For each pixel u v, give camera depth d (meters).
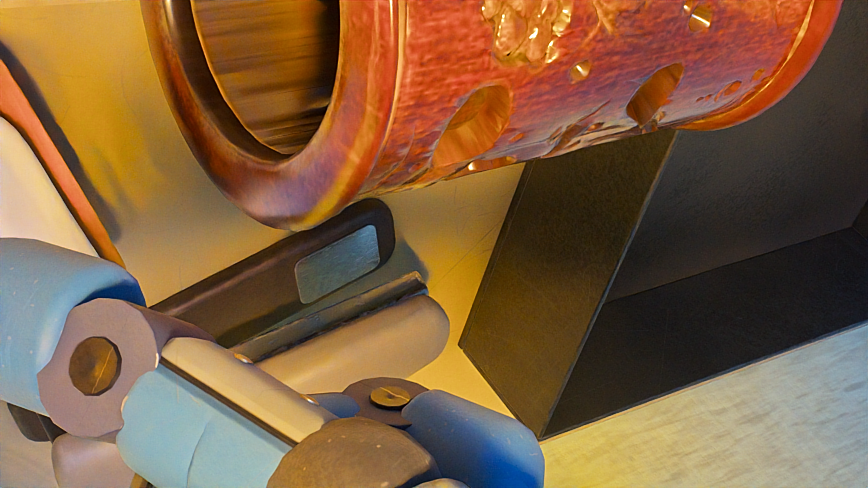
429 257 0.594
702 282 0.723
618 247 0.551
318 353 0.503
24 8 0.403
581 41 0.354
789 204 0.730
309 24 0.415
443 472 0.171
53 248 0.159
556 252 0.581
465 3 0.329
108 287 0.156
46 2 0.405
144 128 0.458
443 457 0.171
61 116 0.437
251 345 0.516
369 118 0.325
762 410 0.839
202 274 0.522
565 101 0.365
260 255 0.527
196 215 0.499
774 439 0.824
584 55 0.357
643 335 0.684
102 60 0.431
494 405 0.713
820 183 0.733
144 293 0.512
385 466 0.136
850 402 0.862
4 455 0.531
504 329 0.621
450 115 0.342
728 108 0.426
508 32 0.340
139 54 0.437
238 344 0.517
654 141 0.523
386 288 0.528
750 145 0.668
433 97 0.334
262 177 0.367
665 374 0.668
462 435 0.172
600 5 0.353
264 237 0.527
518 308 0.610
